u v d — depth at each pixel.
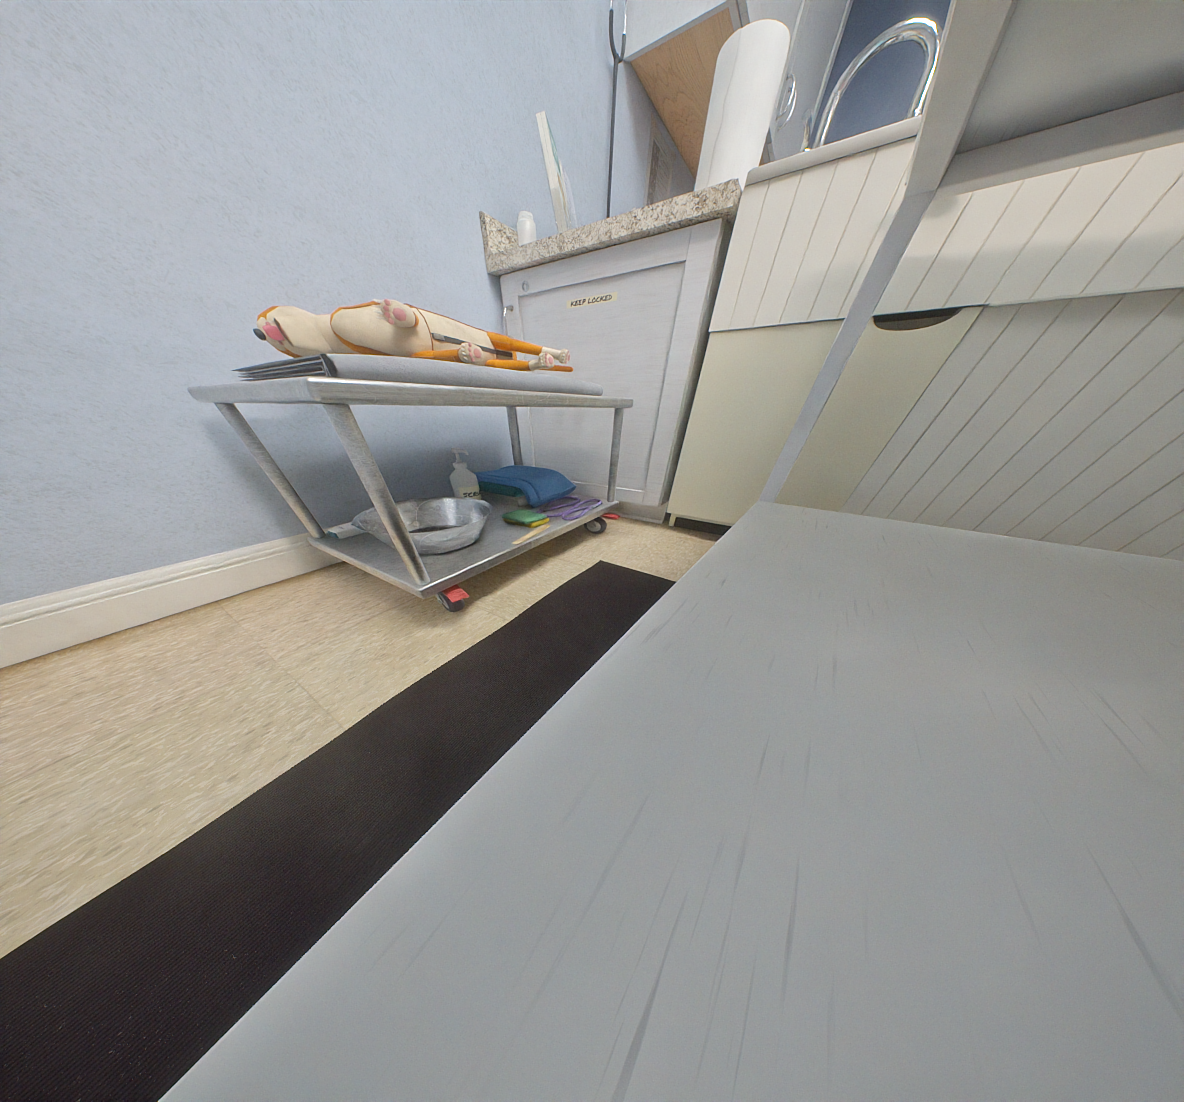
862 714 0.220
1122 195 0.390
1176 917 0.133
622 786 0.176
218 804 0.325
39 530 0.469
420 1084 0.098
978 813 0.166
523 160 0.787
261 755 0.370
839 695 0.234
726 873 0.144
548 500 0.937
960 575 0.409
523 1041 0.105
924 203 0.408
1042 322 0.475
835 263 0.536
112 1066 0.193
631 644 0.283
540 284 0.800
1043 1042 0.106
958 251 0.470
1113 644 0.289
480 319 0.868
